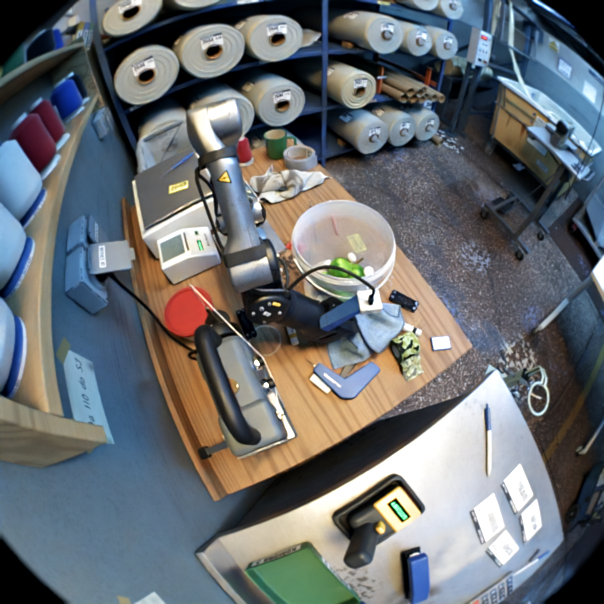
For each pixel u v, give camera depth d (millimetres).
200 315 626
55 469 149
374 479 382
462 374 1365
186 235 714
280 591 279
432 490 364
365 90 1425
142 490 278
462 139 2395
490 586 212
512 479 346
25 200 159
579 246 1739
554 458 1041
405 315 687
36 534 54
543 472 336
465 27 1719
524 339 1426
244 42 882
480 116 2789
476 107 2845
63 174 216
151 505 272
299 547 315
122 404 370
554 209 1987
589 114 1182
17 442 78
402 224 1813
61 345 270
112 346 432
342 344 651
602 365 1254
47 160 207
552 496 298
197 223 754
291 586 285
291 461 546
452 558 287
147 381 516
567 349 1362
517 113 1543
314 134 2122
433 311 690
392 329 663
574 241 1762
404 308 692
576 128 1529
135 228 848
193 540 292
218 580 238
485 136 2498
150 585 134
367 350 617
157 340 651
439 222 1826
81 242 369
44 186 208
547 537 237
